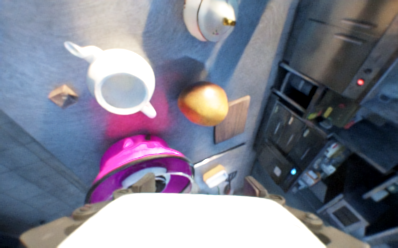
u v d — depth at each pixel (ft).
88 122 1.322
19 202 5.103
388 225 6.128
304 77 5.477
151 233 0.183
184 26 1.182
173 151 1.417
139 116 1.500
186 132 1.928
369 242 6.477
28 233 0.263
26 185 4.831
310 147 5.895
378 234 6.010
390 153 4.751
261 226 0.209
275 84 7.043
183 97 1.339
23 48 0.893
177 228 0.192
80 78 1.102
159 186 1.527
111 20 0.982
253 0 1.283
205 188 3.248
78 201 6.258
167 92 1.469
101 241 0.173
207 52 1.392
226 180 3.444
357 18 3.750
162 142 1.698
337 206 6.479
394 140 5.083
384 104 4.210
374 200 6.105
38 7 0.825
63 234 0.263
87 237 0.183
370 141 5.074
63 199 5.846
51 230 0.272
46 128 1.210
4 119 3.561
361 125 5.563
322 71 4.802
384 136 5.204
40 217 5.912
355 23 3.691
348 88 4.361
